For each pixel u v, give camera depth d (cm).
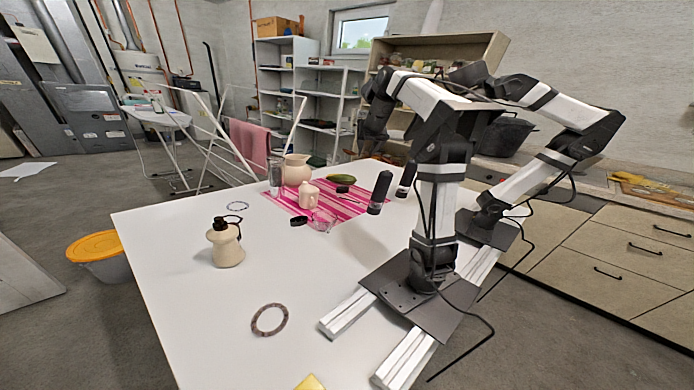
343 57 238.9
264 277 54.2
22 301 108.8
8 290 103.0
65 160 272.6
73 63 255.7
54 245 148.5
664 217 100.0
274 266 57.6
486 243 67.9
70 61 253.2
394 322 46.6
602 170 141.8
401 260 57.9
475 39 154.1
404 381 34.4
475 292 50.5
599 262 121.0
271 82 316.3
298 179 94.1
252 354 39.0
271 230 71.0
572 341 119.0
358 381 36.8
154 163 287.8
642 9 116.0
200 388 34.2
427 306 46.1
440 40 166.8
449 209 41.4
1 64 221.8
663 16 113.0
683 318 108.4
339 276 56.4
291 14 265.8
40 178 227.6
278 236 68.6
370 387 36.2
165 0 314.3
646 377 106.0
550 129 156.6
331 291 52.2
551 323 127.6
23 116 249.4
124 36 307.6
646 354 116.0
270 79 313.2
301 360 38.8
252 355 38.9
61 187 215.4
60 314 109.1
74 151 290.3
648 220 103.5
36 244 148.0
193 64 372.0
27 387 84.2
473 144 39.0
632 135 134.0
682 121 121.0
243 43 348.6
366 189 105.3
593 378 103.6
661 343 122.3
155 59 306.0
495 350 111.3
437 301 47.5
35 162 259.7
